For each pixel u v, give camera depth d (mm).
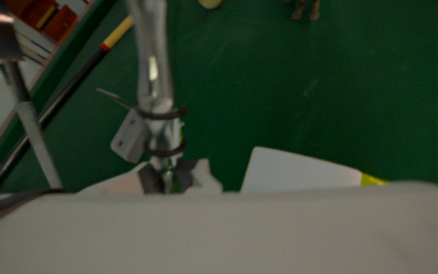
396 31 155
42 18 1193
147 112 58
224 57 231
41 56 1254
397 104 134
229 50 233
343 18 183
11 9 1073
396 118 131
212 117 203
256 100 188
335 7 192
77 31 455
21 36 1165
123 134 218
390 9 165
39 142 109
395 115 132
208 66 237
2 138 387
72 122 340
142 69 52
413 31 148
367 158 130
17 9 1098
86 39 494
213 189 56
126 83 306
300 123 161
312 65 177
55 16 1226
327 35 183
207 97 217
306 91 170
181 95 62
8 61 82
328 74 167
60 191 57
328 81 164
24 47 1155
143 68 52
